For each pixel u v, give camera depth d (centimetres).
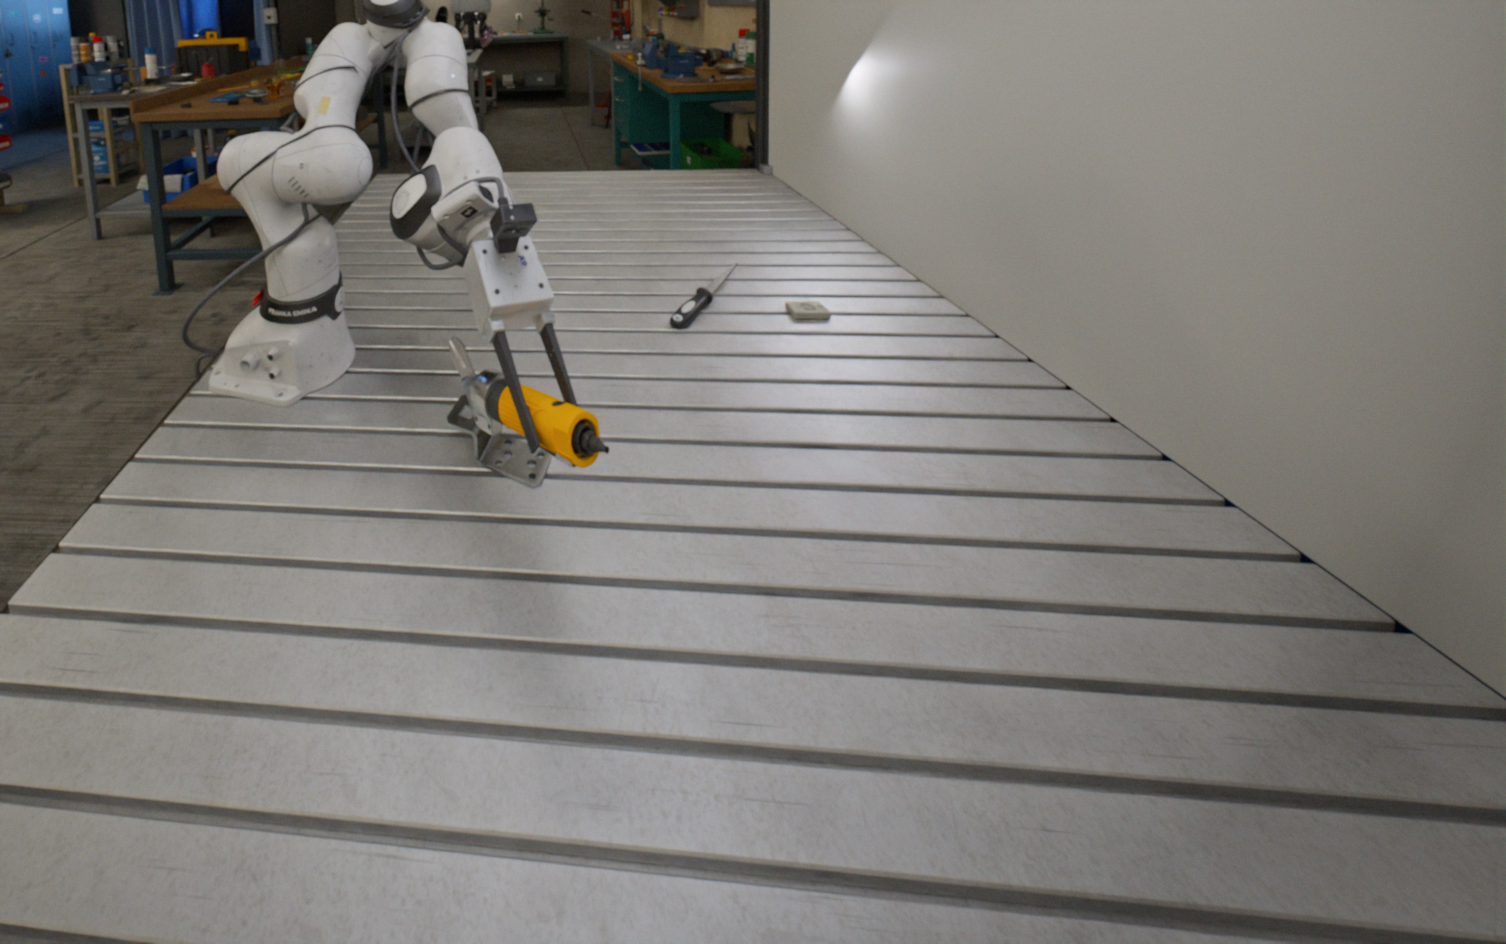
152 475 63.6
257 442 67.8
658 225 126.0
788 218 126.6
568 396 48.3
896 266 103.7
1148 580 48.0
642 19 576.7
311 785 37.6
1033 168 74.9
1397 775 35.8
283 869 34.0
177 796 37.4
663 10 444.1
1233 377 54.1
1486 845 32.8
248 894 33.1
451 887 33.0
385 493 59.9
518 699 41.7
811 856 33.6
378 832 35.9
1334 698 39.9
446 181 67.7
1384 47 43.8
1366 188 45.0
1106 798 35.4
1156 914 31.4
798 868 33.3
